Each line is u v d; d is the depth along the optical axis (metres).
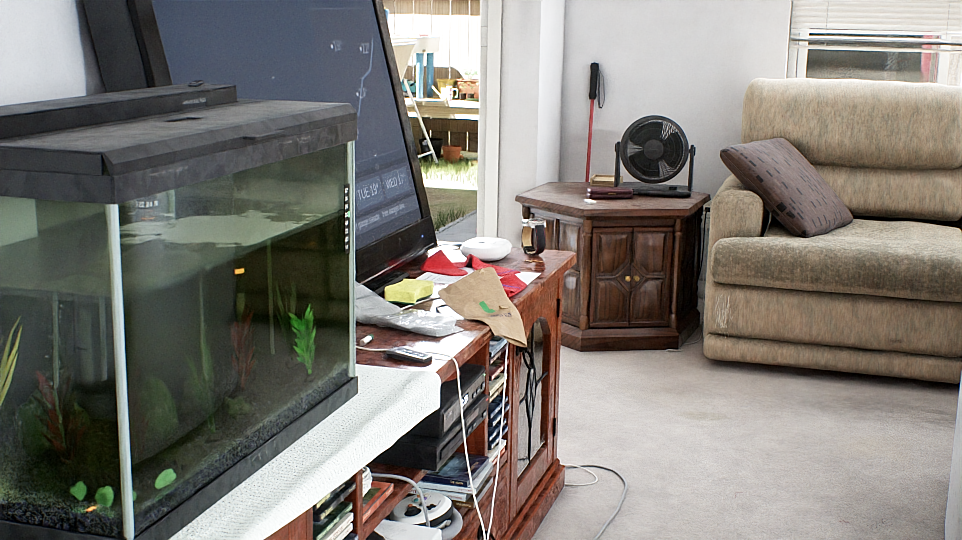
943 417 3.633
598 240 4.192
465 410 2.221
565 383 3.891
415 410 1.868
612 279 4.230
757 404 3.721
